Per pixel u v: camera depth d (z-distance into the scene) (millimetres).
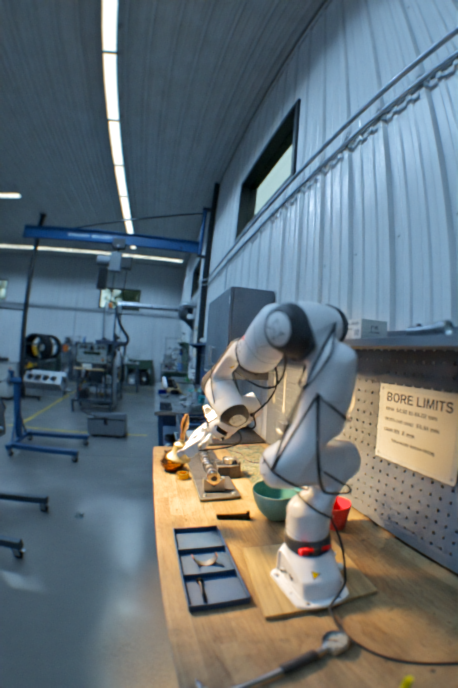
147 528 1972
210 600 531
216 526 862
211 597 542
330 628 468
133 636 903
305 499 672
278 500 920
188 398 3409
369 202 1198
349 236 1297
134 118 3163
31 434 3089
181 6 1616
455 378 782
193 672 315
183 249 4862
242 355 757
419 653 366
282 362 1770
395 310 1034
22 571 1026
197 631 427
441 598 528
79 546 1497
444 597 529
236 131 3647
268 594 568
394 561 717
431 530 712
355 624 477
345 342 846
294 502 675
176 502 1017
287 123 2256
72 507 1960
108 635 853
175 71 2464
